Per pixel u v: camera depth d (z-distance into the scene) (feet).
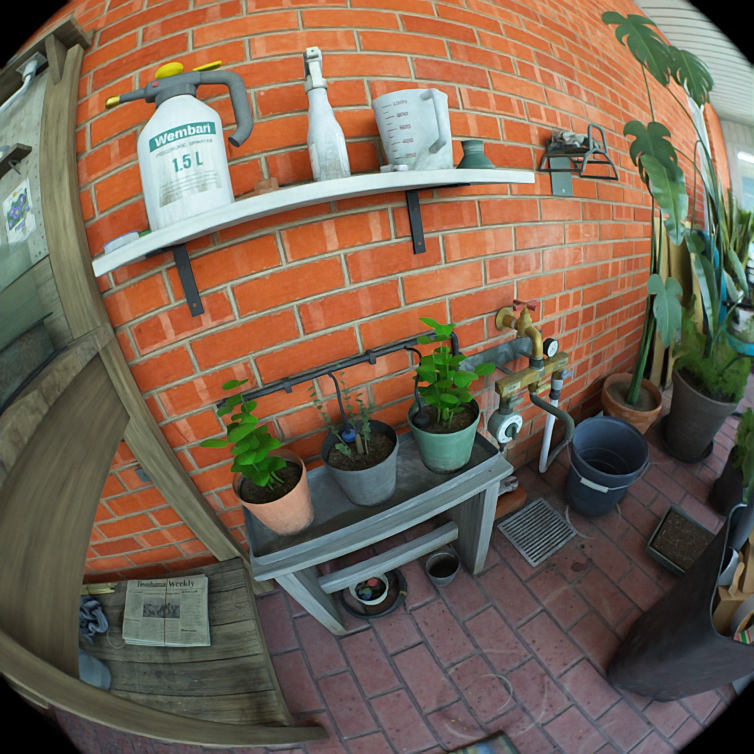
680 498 2.420
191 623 1.605
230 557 2.284
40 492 0.574
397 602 2.429
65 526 0.640
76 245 1.044
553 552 2.553
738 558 0.638
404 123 1.205
